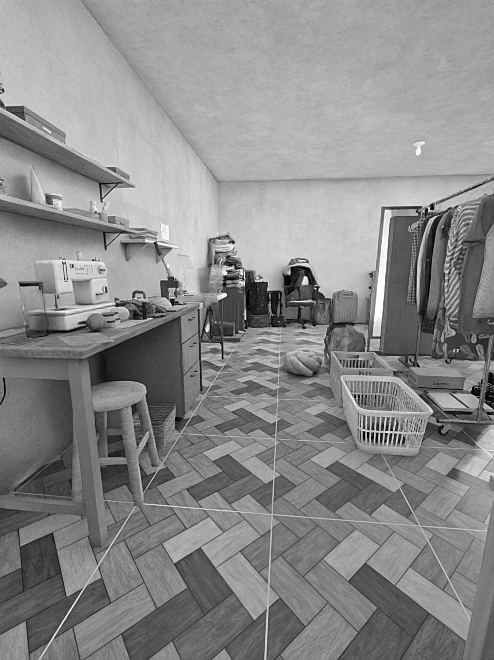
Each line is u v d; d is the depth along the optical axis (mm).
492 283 1512
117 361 1993
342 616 888
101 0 1795
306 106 2995
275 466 1579
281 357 3550
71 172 1758
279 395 2475
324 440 1819
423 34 2063
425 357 3535
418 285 2126
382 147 4002
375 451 1674
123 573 1017
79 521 1230
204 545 1123
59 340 1077
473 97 2821
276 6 1845
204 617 887
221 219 5735
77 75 1786
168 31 2039
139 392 1362
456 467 1562
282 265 5779
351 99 2869
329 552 1094
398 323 2752
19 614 891
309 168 4841
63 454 1681
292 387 2642
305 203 5524
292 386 2665
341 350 2671
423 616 886
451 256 1726
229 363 3326
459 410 1922
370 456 1660
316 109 3052
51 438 1645
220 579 998
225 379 2839
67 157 1556
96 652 803
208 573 1018
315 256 5684
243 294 5204
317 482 1458
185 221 3819
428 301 1974
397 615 890
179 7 1850
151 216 2838
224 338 4346
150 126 2774
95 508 1080
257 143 3879
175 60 2327
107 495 1374
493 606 410
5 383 1362
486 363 1758
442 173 5074
